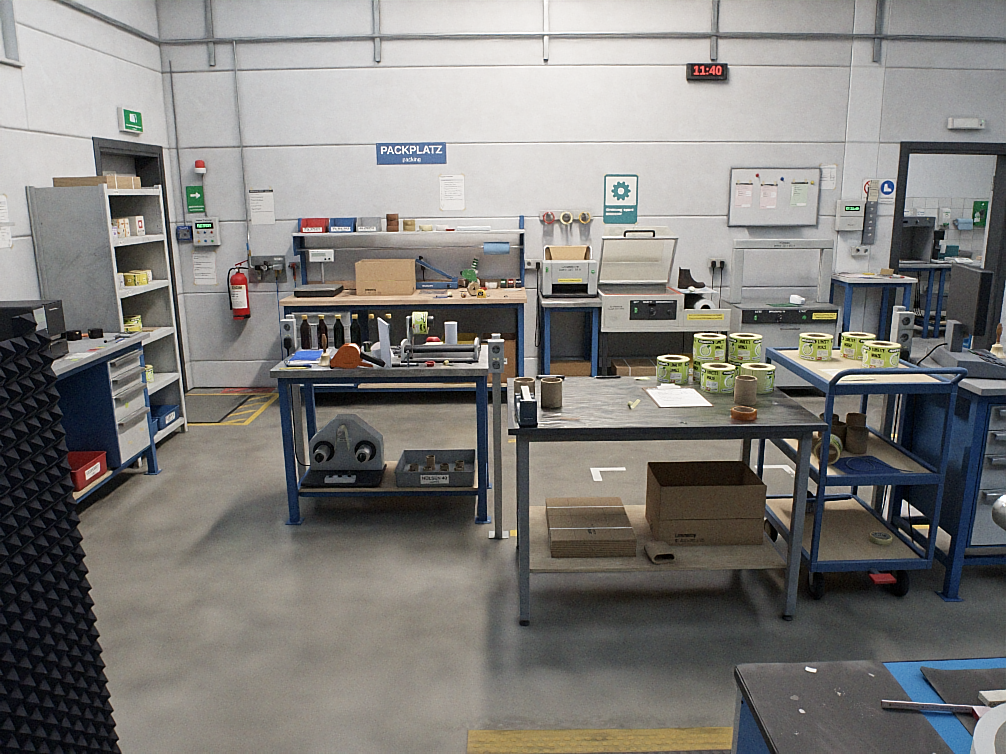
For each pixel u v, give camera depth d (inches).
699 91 247.37
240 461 194.39
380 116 248.78
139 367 177.46
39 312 143.89
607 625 118.68
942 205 433.22
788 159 252.70
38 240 176.56
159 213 204.05
